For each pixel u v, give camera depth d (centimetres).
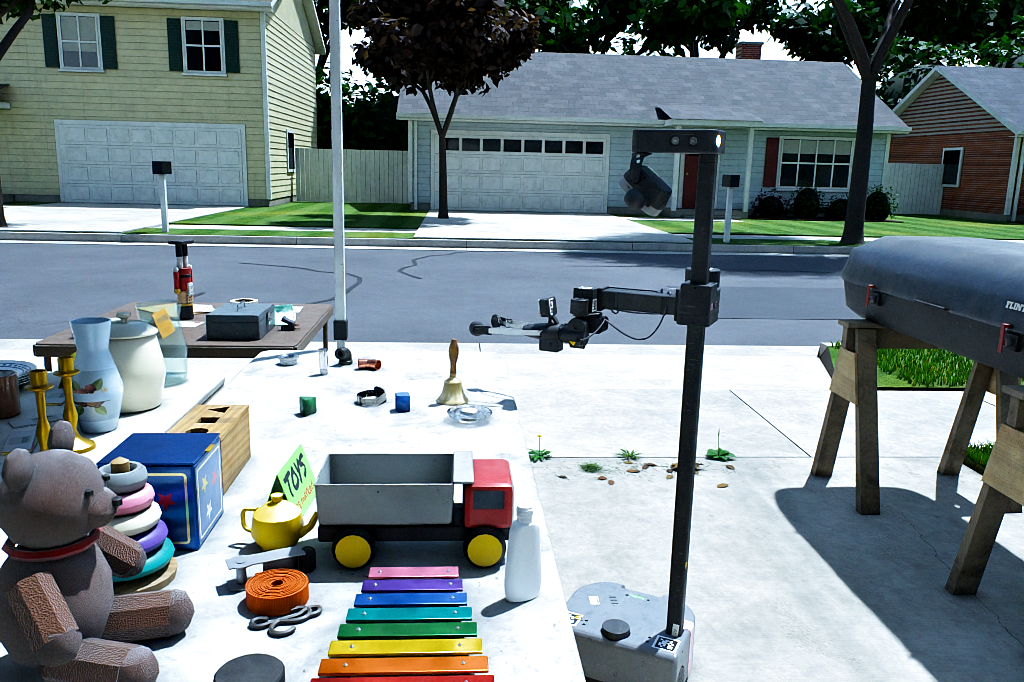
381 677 89.8
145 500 111.2
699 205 187.2
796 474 367.3
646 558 284.5
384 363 243.0
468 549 119.1
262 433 178.0
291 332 296.1
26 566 88.1
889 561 286.6
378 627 99.5
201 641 100.7
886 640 237.8
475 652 95.0
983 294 255.2
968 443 364.2
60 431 93.3
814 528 311.8
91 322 176.5
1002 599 262.5
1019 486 232.0
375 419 189.6
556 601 111.9
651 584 266.7
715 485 352.2
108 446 167.7
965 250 280.4
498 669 96.5
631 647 204.4
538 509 141.9
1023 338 236.8
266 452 166.5
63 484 87.4
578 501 331.8
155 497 121.8
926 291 284.5
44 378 151.3
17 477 83.9
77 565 90.4
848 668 223.9
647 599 226.2
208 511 128.6
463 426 186.1
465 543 119.4
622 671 206.1
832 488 351.9
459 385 203.7
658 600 225.7
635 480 355.6
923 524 317.7
